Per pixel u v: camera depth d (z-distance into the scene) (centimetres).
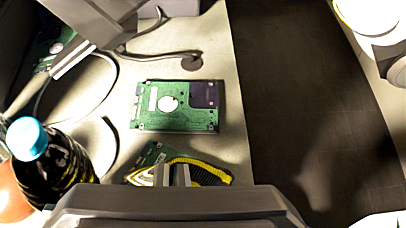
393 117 132.1
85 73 41.2
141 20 48.2
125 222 11.3
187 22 47.9
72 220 11.4
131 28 21.9
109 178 32.1
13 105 37.8
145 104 37.1
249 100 156.8
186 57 41.0
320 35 190.3
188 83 39.1
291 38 187.0
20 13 40.5
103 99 38.6
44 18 48.8
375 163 134.5
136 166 32.1
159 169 19.0
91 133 35.5
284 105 155.2
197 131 35.2
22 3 40.7
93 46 22.6
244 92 159.9
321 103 156.4
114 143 34.2
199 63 42.2
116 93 39.2
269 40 185.0
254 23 194.7
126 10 19.9
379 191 125.5
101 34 20.6
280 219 12.0
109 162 32.8
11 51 38.7
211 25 47.5
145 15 46.9
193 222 11.6
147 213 11.7
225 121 36.8
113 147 34.0
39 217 28.9
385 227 42.4
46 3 18.0
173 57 40.8
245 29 190.7
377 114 152.5
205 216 11.8
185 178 17.6
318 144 141.5
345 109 154.3
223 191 13.6
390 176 129.9
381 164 134.1
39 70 40.4
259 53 177.7
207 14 49.3
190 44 44.8
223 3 51.3
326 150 139.4
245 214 12.0
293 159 136.8
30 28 44.3
